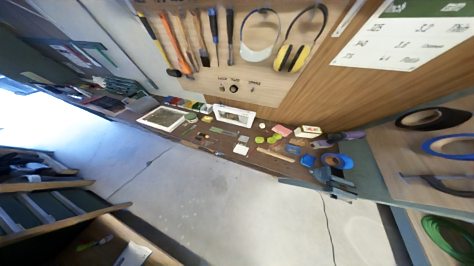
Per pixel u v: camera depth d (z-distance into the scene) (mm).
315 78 455
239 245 931
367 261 863
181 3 376
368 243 930
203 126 812
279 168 581
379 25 281
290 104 633
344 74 407
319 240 946
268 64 461
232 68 539
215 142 707
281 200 1154
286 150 640
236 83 619
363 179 472
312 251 903
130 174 1367
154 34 487
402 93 398
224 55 493
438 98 376
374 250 902
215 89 731
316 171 553
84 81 1426
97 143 1714
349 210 1088
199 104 980
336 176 472
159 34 509
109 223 880
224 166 1424
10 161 1200
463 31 249
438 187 273
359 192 463
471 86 324
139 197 1190
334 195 438
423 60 308
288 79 491
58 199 931
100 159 1518
